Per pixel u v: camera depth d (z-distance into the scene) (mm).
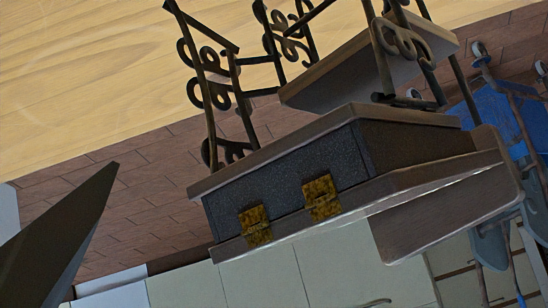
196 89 289
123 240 3259
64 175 2431
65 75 252
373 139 140
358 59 191
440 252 4250
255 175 156
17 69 240
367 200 138
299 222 149
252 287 3453
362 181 139
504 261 2291
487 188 186
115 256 3459
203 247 3636
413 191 152
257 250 167
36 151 300
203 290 3499
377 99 144
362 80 203
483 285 2244
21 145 291
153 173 2625
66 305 3624
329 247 3439
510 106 2270
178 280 3543
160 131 2318
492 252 2269
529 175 2212
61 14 219
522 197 182
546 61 2622
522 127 2231
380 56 149
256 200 157
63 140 298
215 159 184
